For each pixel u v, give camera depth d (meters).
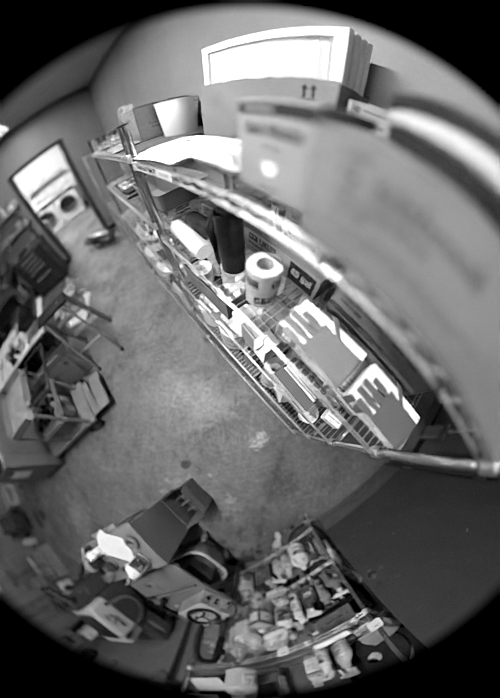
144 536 0.746
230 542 1.303
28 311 1.300
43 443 1.325
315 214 0.173
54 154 1.614
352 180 0.113
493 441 0.100
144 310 2.138
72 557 0.924
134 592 0.758
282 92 0.179
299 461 1.598
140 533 0.745
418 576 0.248
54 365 1.390
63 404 1.419
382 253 0.144
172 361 1.926
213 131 0.399
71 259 2.596
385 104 0.133
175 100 0.289
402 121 0.060
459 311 0.106
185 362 1.923
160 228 0.708
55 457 1.316
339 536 0.964
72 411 1.475
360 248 0.161
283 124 0.129
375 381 0.462
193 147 0.309
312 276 0.542
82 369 1.760
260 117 0.136
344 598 0.413
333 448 1.627
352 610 0.290
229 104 0.271
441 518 0.485
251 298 0.581
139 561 0.593
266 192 0.247
